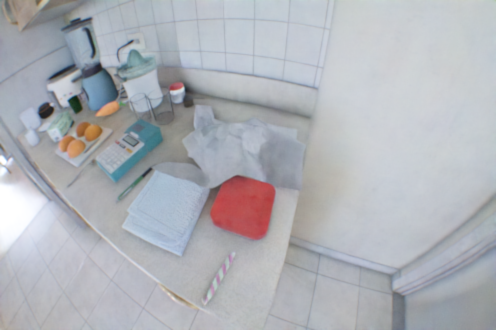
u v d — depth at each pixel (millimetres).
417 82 377
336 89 520
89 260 1104
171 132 565
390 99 450
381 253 900
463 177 424
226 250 319
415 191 575
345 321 840
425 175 516
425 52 322
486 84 248
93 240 1216
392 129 499
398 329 726
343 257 1069
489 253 363
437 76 334
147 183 399
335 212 861
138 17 614
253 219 301
